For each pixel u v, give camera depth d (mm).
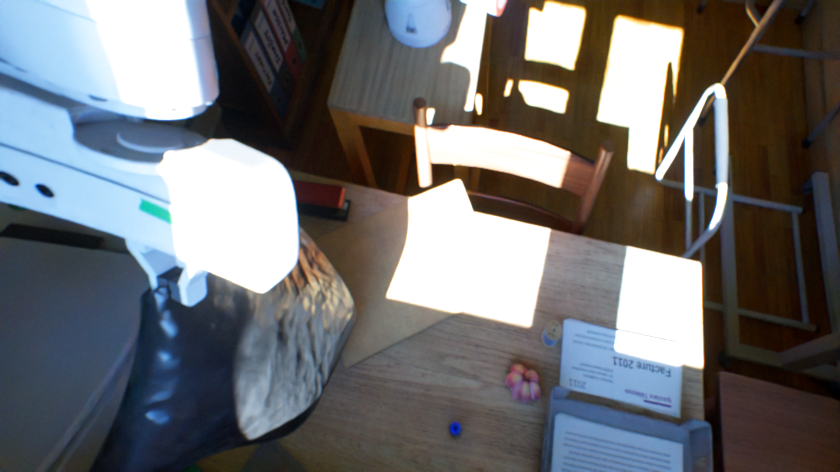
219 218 329
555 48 2017
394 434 721
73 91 296
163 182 330
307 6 1881
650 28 2093
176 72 298
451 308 792
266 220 323
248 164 328
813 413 801
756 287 1696
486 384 757
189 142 350
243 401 479
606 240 1718
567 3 2110
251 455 699
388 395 740
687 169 1481
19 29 278
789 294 1695
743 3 2168
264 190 322
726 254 1627
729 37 2103
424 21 936
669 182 1800
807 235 1783
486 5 841
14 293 695
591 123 1895
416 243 828
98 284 703
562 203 1759
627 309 819
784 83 2030
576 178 845
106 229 357
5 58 290
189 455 467
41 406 651
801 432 789
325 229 830
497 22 2043
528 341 786
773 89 2016
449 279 809
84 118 336
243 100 1568
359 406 732
